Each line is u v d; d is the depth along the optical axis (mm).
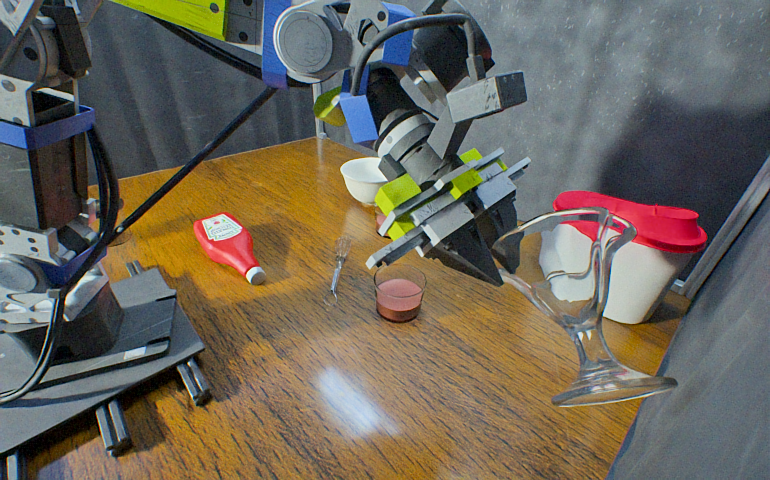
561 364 492
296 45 262
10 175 302
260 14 258
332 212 835
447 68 292
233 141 1119
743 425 156
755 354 182
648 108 582
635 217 502
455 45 283
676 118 560
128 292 547
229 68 1020
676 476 201
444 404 436
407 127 301
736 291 315
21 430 369
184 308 559
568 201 561
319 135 1300
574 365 491
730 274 423
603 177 666
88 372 421
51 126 303
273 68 278
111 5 797
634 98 588
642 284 512
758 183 502
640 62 565
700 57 515
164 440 390
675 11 516
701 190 569
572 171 710
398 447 392
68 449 379
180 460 373
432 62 289
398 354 497
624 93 596
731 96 505
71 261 373
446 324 548
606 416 430
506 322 556
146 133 950
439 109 887
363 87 294
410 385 457
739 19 474
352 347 505
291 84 293
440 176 293
